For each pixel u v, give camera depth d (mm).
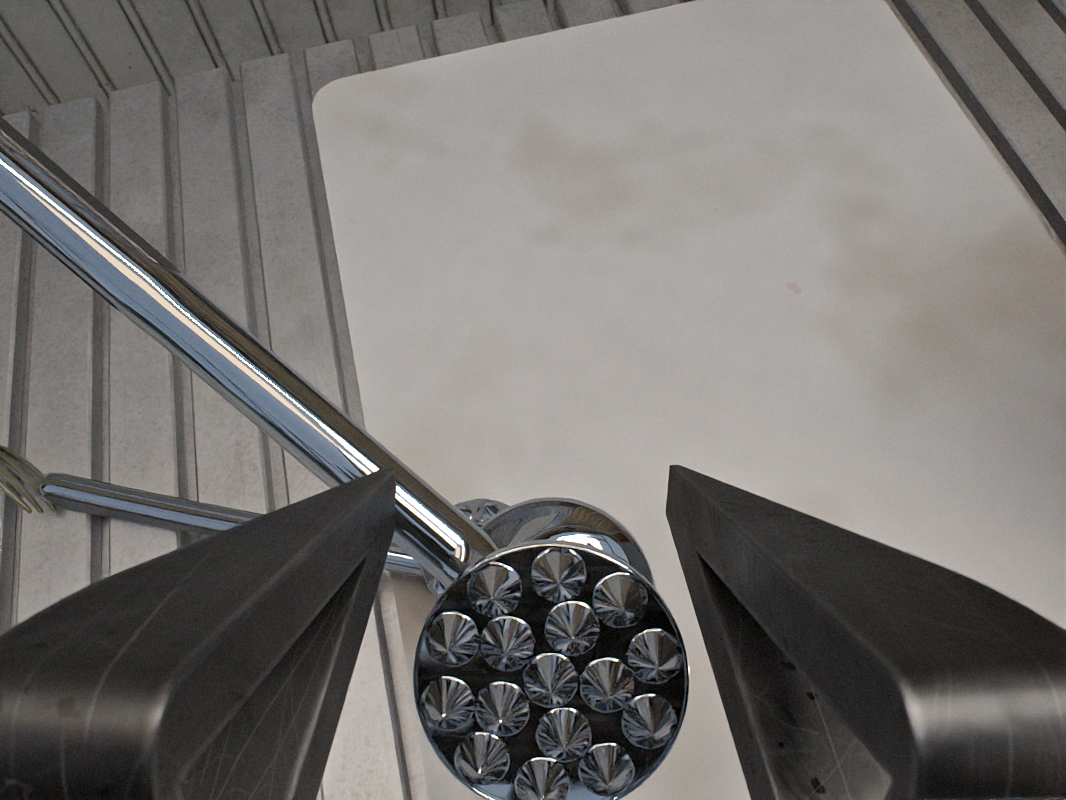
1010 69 477
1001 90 469
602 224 438
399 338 412
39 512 370
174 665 73
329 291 442
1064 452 362
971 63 481
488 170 460
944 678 71
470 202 450
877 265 415
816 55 487
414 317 417
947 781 68
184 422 415
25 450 400
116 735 68
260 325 440
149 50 730
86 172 484
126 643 77
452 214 447
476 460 378
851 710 79
